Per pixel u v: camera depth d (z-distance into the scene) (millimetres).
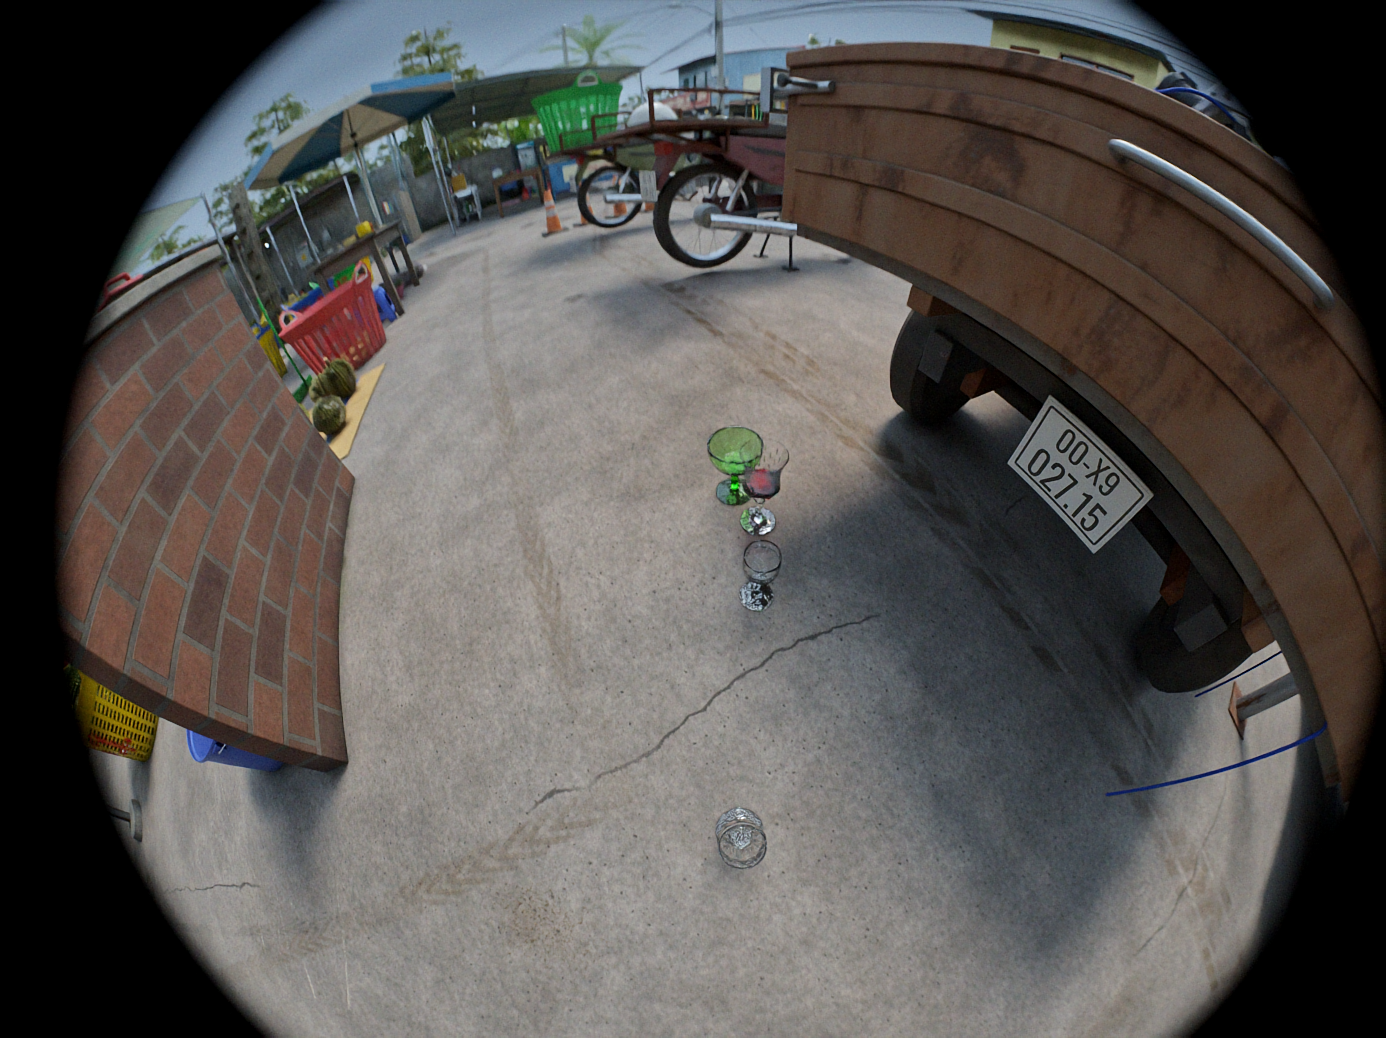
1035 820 475
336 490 846
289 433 632
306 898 287
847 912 432
